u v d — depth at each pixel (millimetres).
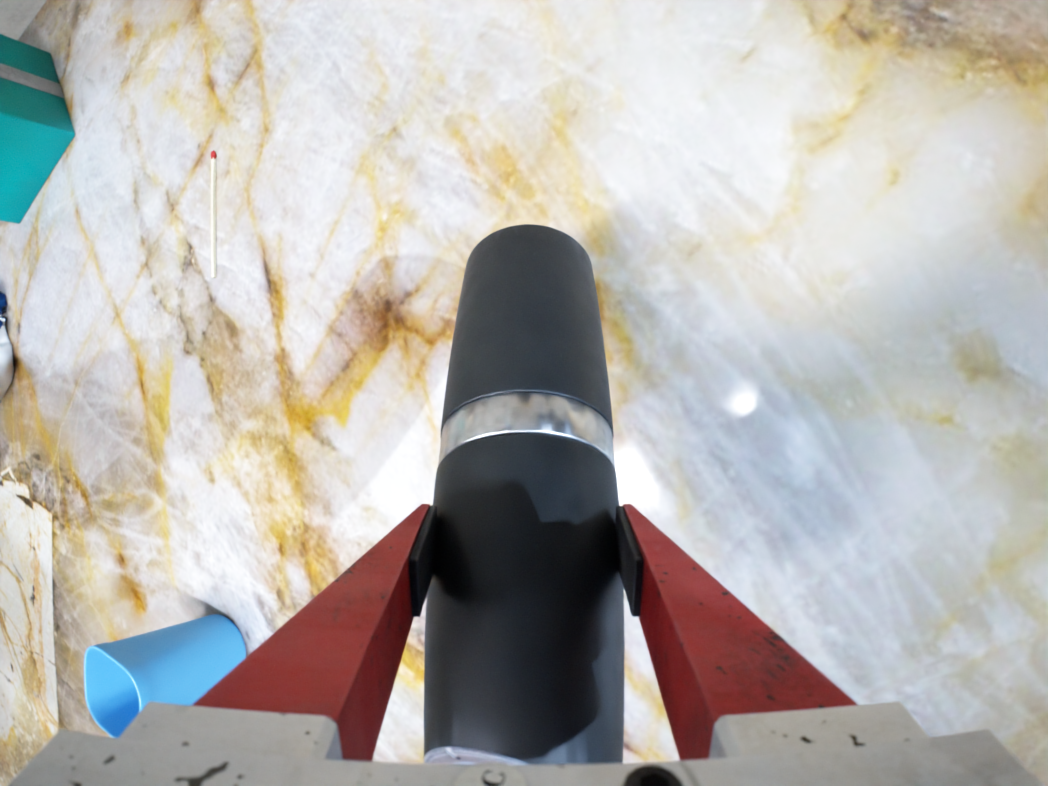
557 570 145
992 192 245
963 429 254
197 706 77
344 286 376
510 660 133
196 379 430
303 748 71
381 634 108
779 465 285
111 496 479
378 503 372
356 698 90
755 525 290
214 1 418
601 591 149
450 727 130
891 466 267
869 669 272
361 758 91
